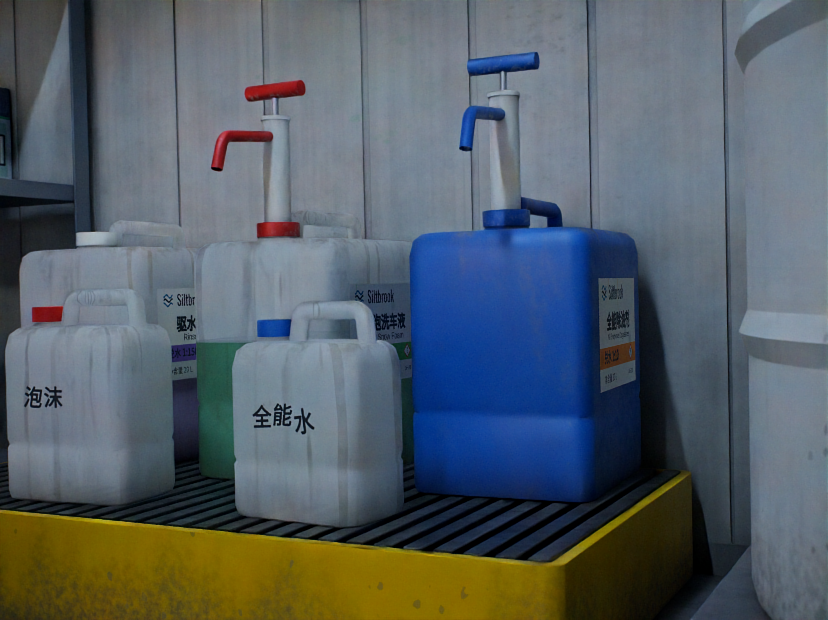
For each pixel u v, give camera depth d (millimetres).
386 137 1788
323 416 1237
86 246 1702
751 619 972
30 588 1362
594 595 1151
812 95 808
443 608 1110
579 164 1644
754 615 983
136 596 1287
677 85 1576
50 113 2108
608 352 1405
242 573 1219
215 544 1234
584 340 1332
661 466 1602
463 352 1391
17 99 2151
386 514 1279
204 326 1576
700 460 1577
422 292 1413
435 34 1743
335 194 1833
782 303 863
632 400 1526
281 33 1871
